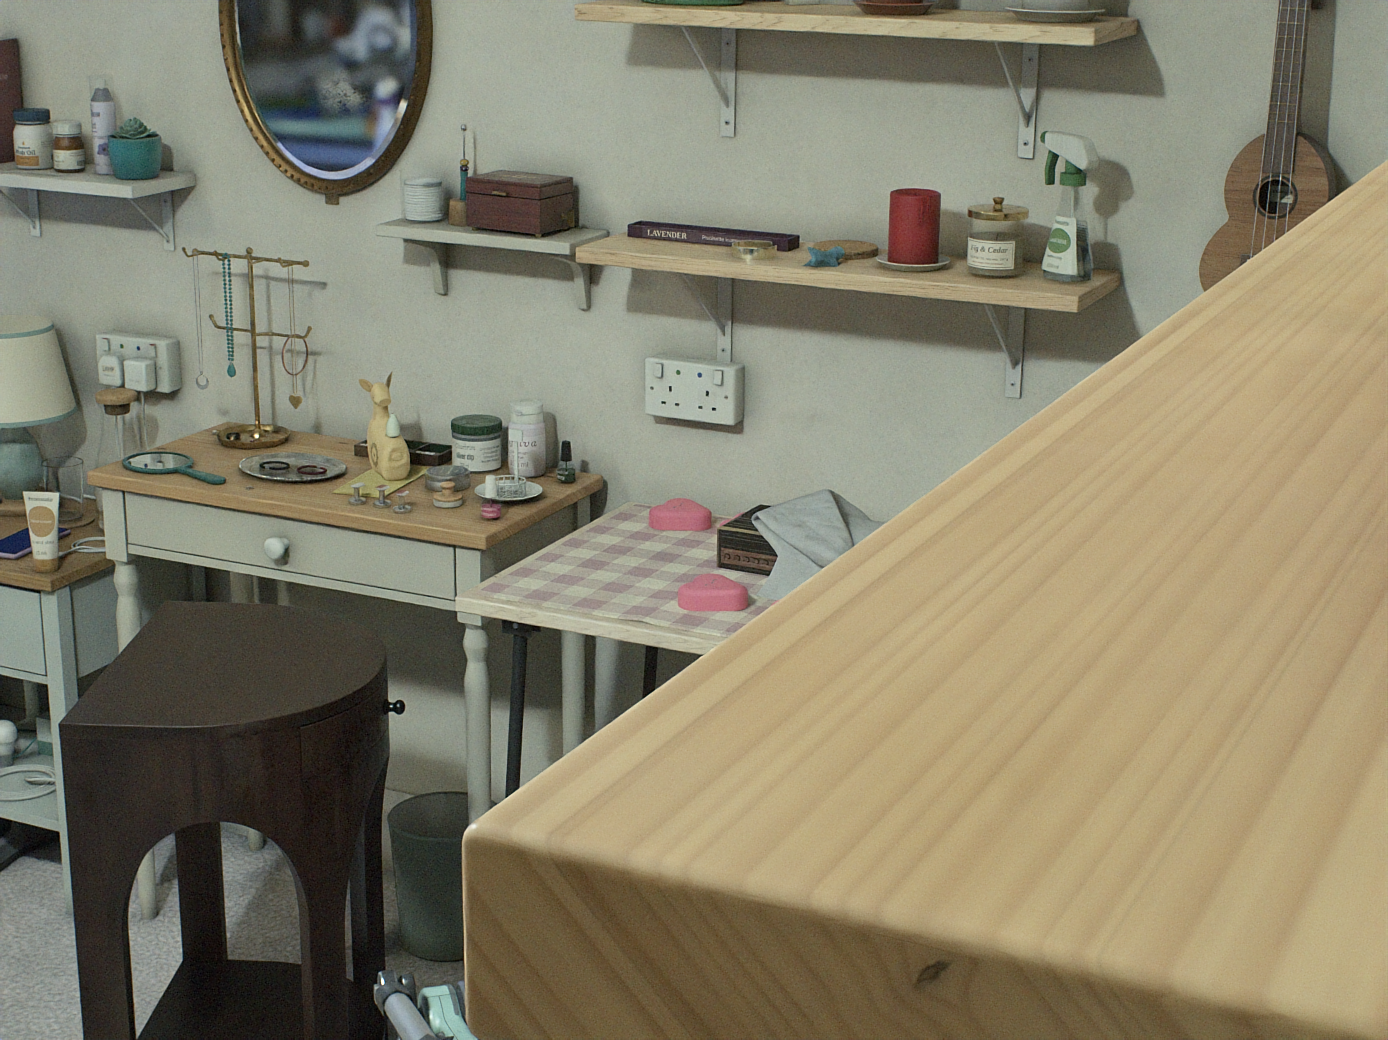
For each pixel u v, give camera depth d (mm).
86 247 3738
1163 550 252
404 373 3525
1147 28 2882
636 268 3071
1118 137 2936
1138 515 265
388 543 3180
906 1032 167
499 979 182
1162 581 241
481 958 182
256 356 3526
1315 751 197
